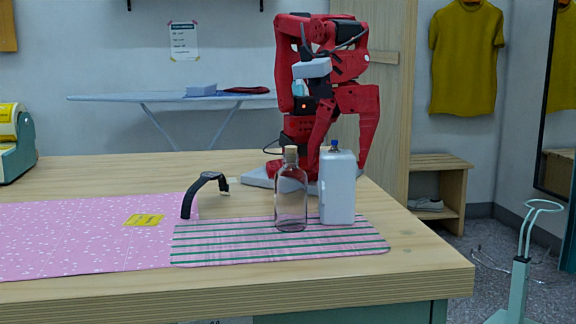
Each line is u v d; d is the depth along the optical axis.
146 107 2.524
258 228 0.597
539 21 2.763
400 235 0.578
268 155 0.989
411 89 1.813
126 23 2.682
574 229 2.116
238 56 2.814
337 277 0.479
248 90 2.544
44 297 0.439
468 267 0.500
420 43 2.965
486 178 3.238
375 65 2.097
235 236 0.573
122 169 0.884
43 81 2.681
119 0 2.651
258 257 0.517
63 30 2.640
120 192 0.748
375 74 2.102
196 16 2.731
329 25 0.571
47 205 0.688
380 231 0.591
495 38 2.958
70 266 0.498
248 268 0.495
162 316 0.459
